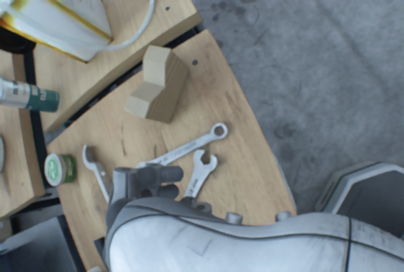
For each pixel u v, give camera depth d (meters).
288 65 1.073
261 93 1.121
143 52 0.408
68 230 0.489
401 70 0.859
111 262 0.067
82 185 0.431
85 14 0.329
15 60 0.524
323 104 1.003
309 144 1.023
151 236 0.058
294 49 1.061
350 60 0.949
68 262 0.454
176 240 0.055
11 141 0.488
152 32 0.382
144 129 0.376
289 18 1.070
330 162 0.979
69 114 0.492
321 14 1.004
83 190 0.430
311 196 1.005
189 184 0.334
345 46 0.958
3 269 0.548
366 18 0.919
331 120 0.985
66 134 0.457
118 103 0.401
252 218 0.306
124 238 0.062
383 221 0.671
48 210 1.755
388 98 0.876
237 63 1.172
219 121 0.330
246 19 1.160
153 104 0.289
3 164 0.498
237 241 0.051
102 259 0.375
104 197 0.406
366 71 0.918
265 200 0.301
